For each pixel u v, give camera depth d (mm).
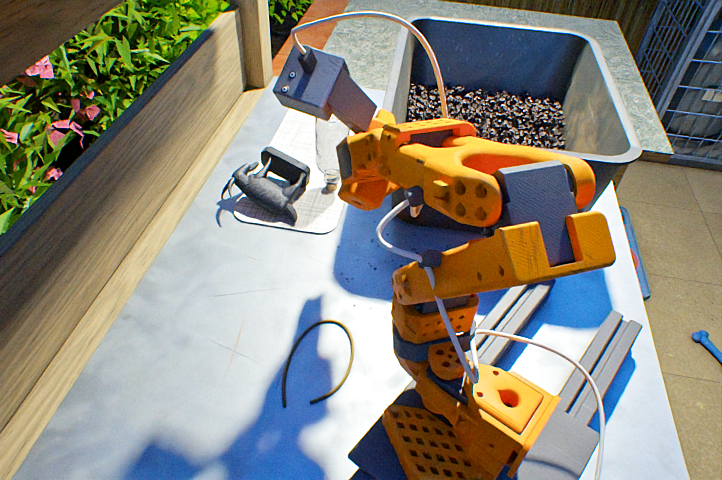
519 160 264
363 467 375
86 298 503
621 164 498
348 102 396
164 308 515
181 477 400
